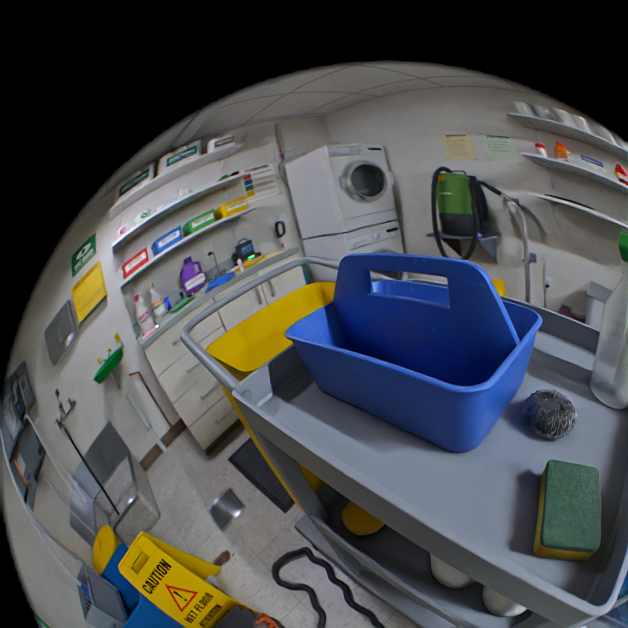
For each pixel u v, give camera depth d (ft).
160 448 5.929
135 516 4.108
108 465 4.589
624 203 1.964
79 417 3.438
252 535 4.243
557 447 1.073
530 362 1.437
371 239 5.941
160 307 4.014
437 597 1.790
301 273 5.144
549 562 0.802
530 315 1.140
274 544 4.106
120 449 4.840
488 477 1.046
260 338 2.362
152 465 5.783
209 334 4.324
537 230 4.309
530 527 0.895
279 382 1.579
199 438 5.010
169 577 2.414
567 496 0.824
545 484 0.877
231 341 2.148
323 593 3.558
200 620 2.728
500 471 1.053
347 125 3.617
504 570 0.667
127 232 1.986
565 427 1.045
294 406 1.466
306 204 5.098
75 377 2.982
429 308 1.089
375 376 1.067
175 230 3.100
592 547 0.697
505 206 4.296
